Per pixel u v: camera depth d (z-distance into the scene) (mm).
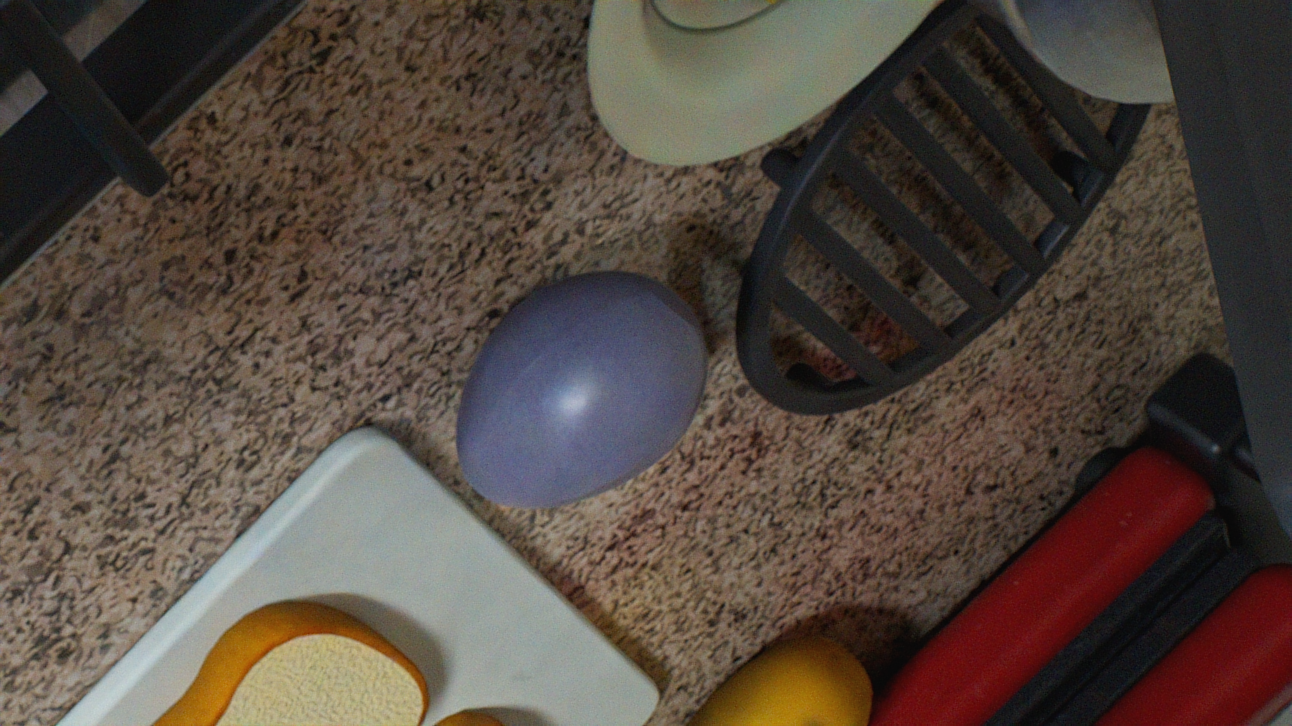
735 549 1241
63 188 816
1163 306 1349
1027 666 1347
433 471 1076
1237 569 1348
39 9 821
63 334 914
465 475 1041
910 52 1069
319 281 974
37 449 938
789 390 1151
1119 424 1392
